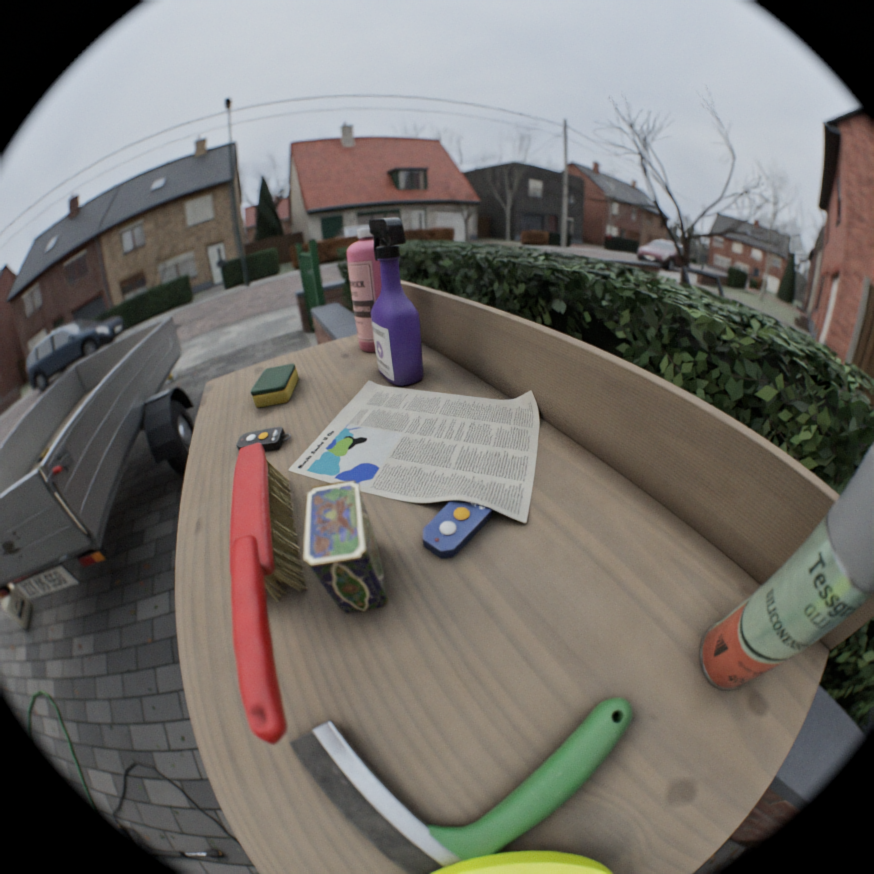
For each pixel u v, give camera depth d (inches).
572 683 6.37
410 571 9.76
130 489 52.22
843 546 2.31
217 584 8.69
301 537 10.78
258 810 2.65
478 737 5.40
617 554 9.71
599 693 5.97
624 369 11.20
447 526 10.59
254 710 3.75
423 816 3.45
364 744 5.15
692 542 9.51
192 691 5.22
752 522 7.50
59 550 16.47
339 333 68.33
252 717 3.60
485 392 19.12
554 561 9.80
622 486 12.35
